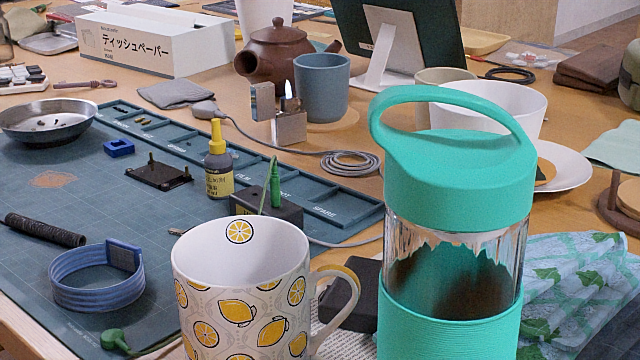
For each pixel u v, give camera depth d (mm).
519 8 3285
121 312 510
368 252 586
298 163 748
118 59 1072
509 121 308
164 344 475
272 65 904
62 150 779
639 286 461
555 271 454
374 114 305
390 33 954
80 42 1115
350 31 1027
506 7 3202
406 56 982
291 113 776
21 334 493
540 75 1015
